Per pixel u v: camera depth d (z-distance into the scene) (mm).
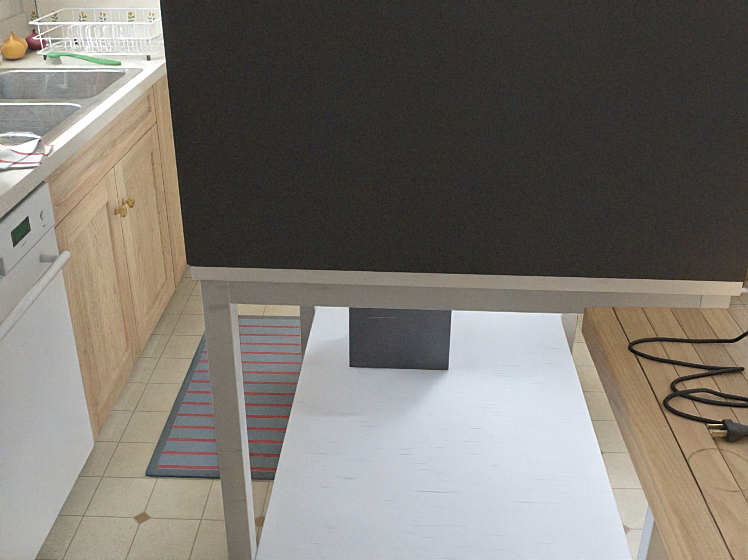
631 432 939
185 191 1256
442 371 2267
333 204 1252
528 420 2066
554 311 1332
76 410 2024
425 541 1690
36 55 2786
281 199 1253
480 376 2246
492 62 1144
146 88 2494
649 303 1316
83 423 2072
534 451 1956
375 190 1238
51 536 2014
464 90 1163
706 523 787
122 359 2413
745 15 1096
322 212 1259
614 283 1292
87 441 2101
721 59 1124
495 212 1243
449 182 1226
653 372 1027
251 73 1169
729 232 1237
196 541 2006
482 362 2310
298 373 2668
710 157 1187
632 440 935
